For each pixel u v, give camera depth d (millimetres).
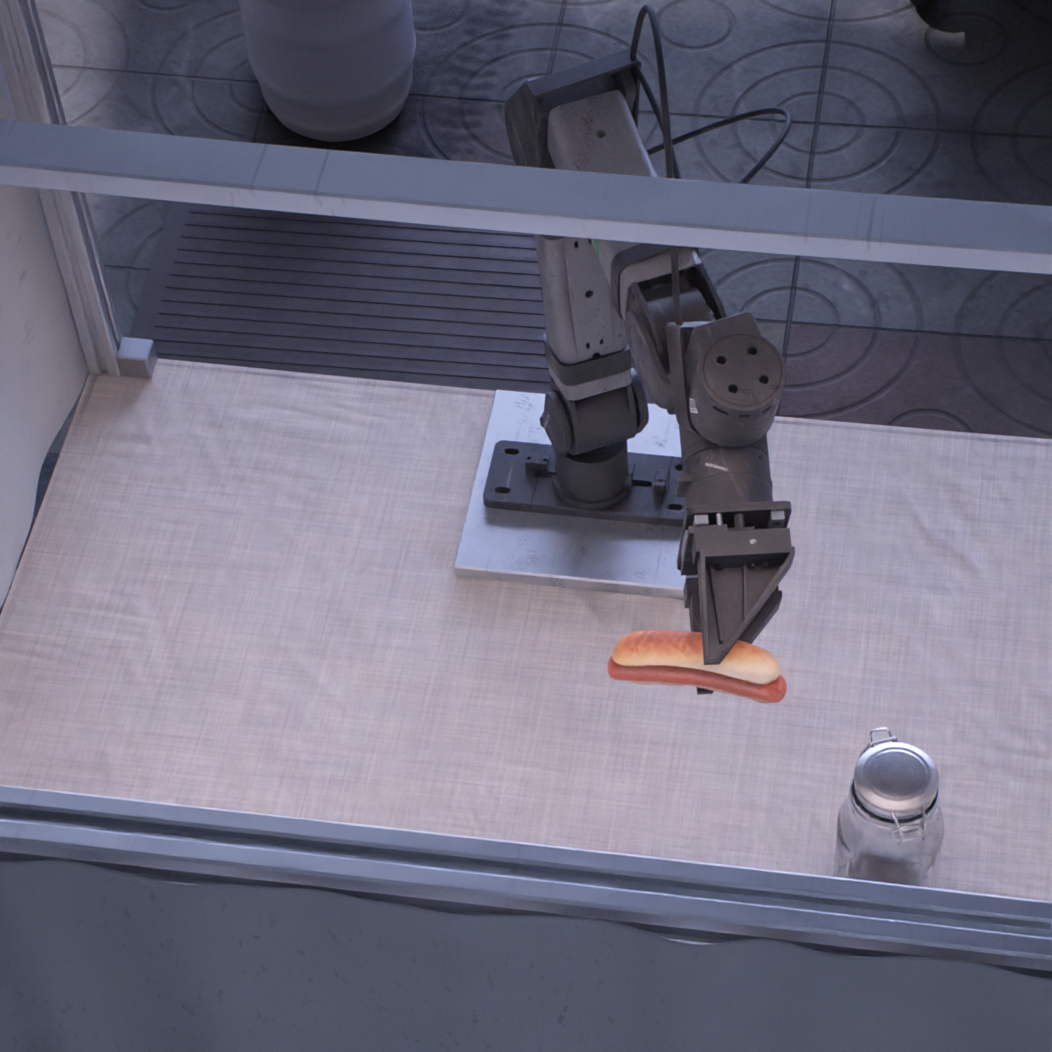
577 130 1881
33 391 2277
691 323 1749
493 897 1113
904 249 1324
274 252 3521
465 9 3821
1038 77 3689
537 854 1122
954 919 1104
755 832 2062
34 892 1147
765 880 1110
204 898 1125
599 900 1107
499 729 2131
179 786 2107
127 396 2371
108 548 2262
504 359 3390
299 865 1123
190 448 2331
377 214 1360
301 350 3409
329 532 2266
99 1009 1234
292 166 1368
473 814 2081
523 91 1911
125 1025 1246
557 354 2096
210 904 1129
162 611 2218
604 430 2142
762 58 3736
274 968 1173
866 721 2124
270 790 2102
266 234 3544
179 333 3436
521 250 3511
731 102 3682
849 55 3733
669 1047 1168
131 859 1133
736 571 1744
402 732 2133
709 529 1729
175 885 1119
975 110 3653
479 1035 1189
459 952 1129
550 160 1960
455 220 1355
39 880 1140
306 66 3516
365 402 2358
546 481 2260
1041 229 1321
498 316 3438
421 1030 1198
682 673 1746
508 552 2225
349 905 1117
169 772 2116
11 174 1380
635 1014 1158
